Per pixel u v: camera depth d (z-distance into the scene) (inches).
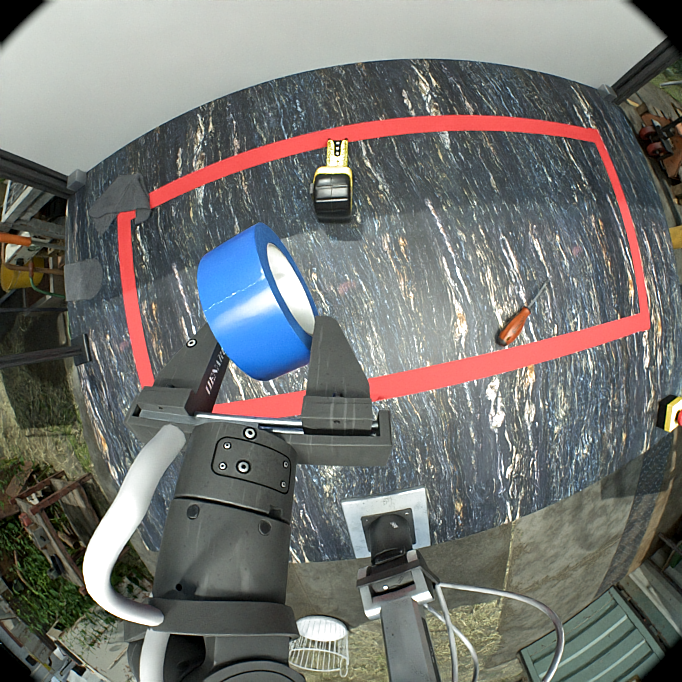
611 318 15.90
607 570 48.36
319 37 12.22
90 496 55.99
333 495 18.37
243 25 9.73
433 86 15.25
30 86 5.14
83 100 9.71
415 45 13.41
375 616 10.78
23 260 30.70
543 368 16.69
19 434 57.77
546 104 14.47
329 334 7.39
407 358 17.24
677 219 37.61
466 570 50.11
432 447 17.64
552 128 14.74
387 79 15.44
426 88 15.32
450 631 9.07
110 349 18.62
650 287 15.20
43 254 37.07
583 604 50.18
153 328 18.16
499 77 14.58
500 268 16.34
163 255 17.65
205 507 3.70
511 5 7.27
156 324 18.12
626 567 47.70
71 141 12.71
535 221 15.82
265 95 16.11
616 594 43.31
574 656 33.70
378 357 17.35
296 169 16.59
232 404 18.21
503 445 17.33
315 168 16.52
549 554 48.69
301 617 54.41
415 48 13.76
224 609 2.56
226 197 17.03
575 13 5.26
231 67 13.37
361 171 16.36
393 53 14.41
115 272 18.03
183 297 17.81
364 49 13.89
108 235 17.83
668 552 40.76
